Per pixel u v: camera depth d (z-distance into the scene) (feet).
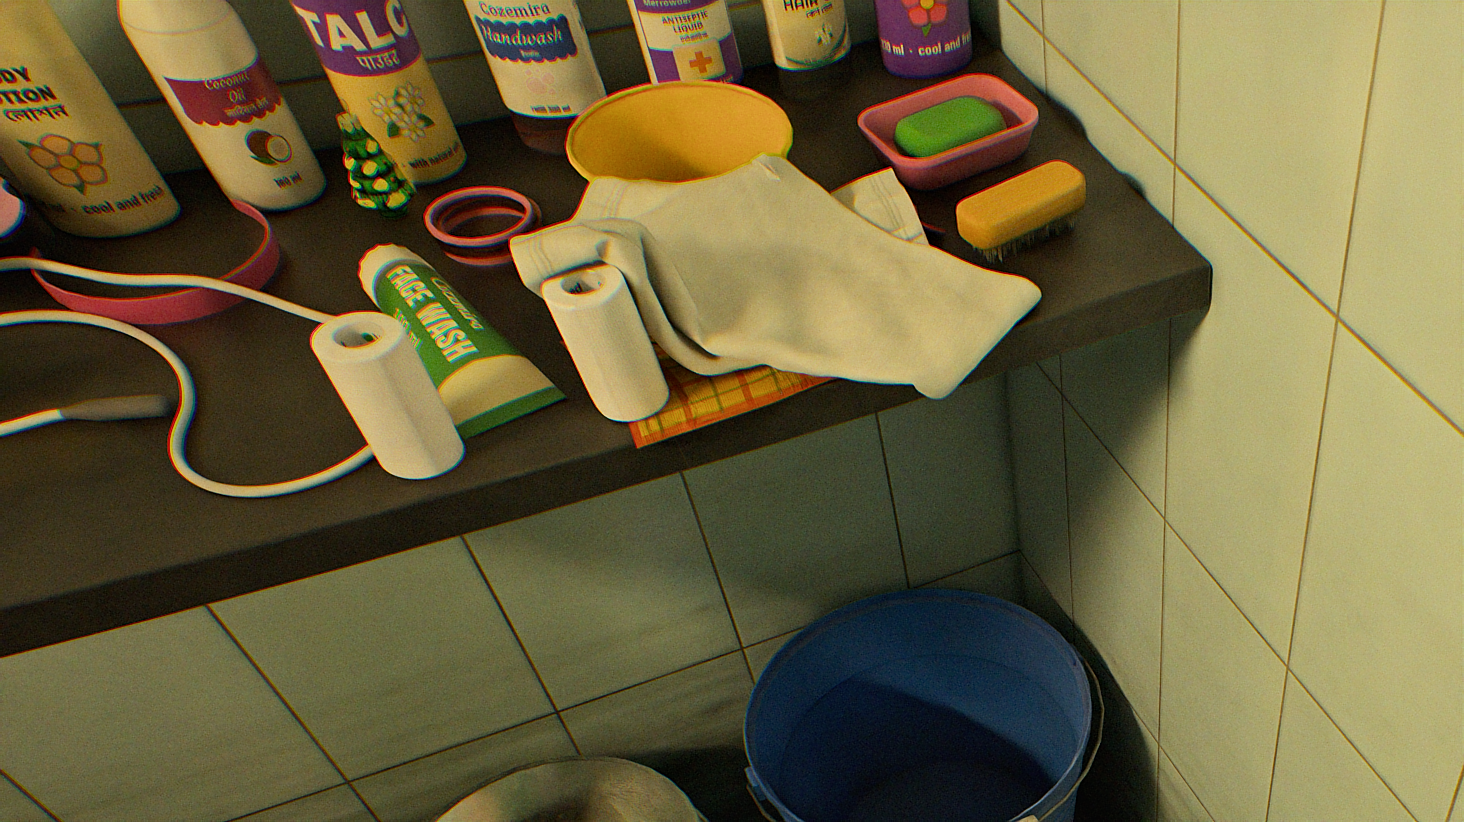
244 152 2.965
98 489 2.518
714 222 2.769
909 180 3.143
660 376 2.656
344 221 3.060
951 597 4.892
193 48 2.821
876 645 4.967
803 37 3.307
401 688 4.312
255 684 4.082
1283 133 2.600
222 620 3.901
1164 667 4.242
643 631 4.588
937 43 3.442
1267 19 2.521
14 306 2.834
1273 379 2.965
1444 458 2.517
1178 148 2.969
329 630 4.064
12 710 3.831
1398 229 2.395
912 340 2.777
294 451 2.594
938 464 4.688
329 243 3.007
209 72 2.854
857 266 2.869
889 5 3.372
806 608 4.859
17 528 2.452
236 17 2.876
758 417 2.720
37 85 2.770
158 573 2.406
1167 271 2.995
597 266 2.529
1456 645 2.714
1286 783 3.733
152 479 2.537
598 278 2.528
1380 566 2.857
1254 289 2.898
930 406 4.502
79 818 4.143
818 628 4.792
